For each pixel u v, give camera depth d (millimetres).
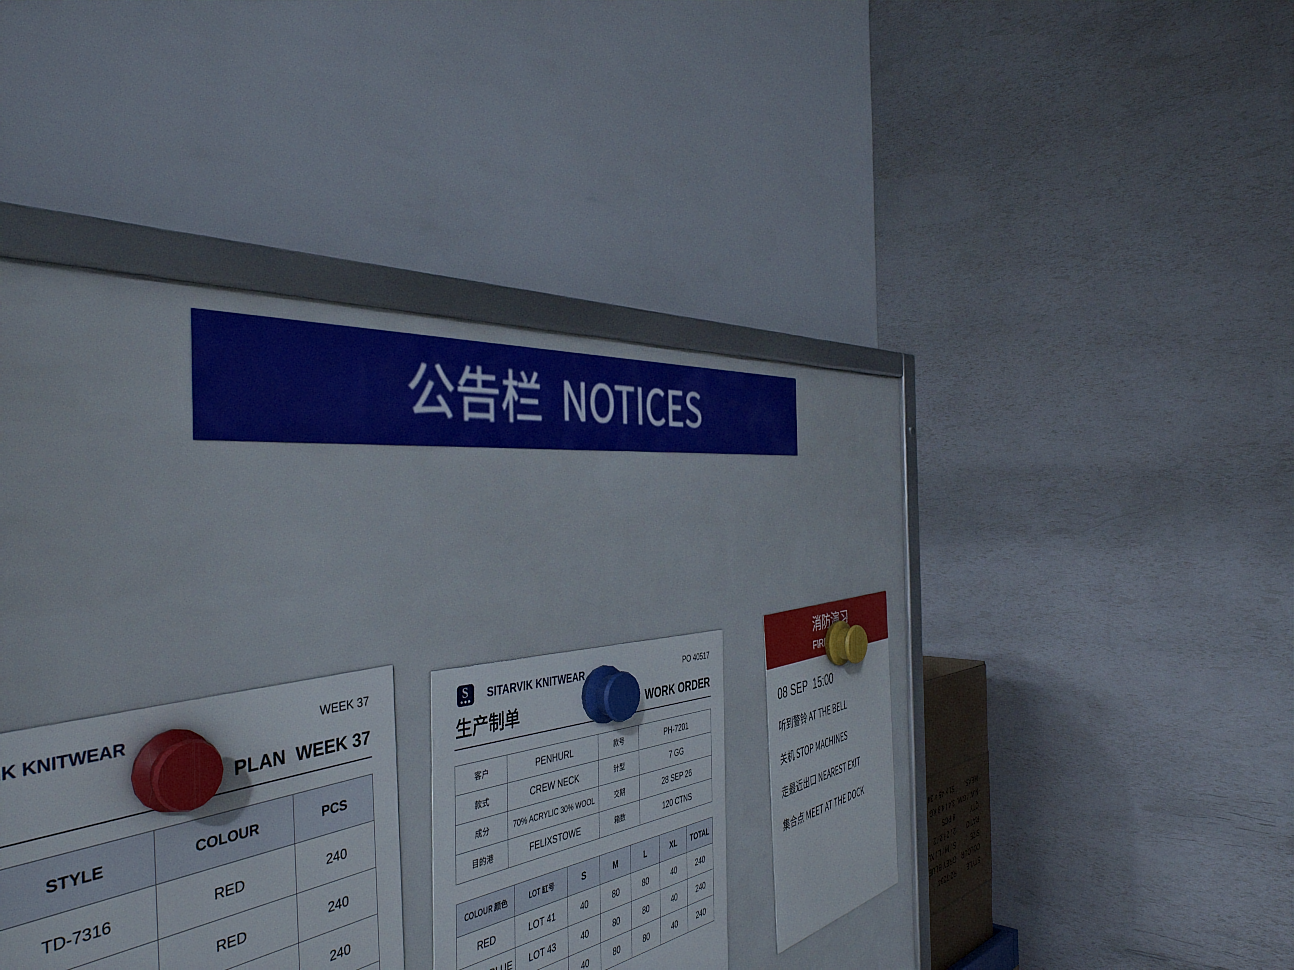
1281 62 2501
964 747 2692
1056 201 2848
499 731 521
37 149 414
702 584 638
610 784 576
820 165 813
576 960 554
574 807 556
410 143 540
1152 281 2689
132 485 399
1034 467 2889
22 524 371
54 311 381
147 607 402
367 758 467
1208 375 2605
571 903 552
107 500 392
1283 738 2502
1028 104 2897
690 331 630
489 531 522
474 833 508
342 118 512
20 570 371
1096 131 2779
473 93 571
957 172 3032
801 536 714
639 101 666
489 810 515
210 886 415
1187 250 2636
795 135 790
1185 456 2640
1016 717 2924
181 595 411
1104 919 2771
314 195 500
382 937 470
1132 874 2725
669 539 618
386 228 528
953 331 3041
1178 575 2651
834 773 733
